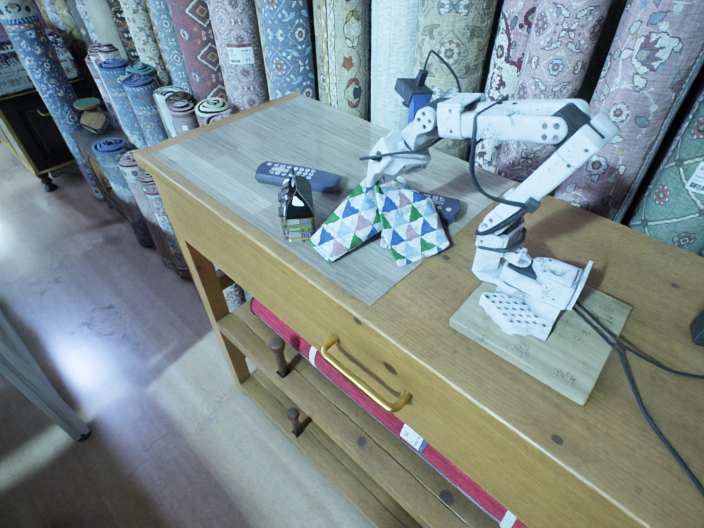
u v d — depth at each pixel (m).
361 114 1.058
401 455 0.895
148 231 1.918
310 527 1.146
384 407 0.556
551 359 0.470
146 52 1.629
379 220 0.614
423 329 0.518
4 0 1.605
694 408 0.446
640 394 0.457
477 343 0.503
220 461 1.270
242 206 0.701
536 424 0.431
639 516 0.372
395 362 0.555
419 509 0.821
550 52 0.648
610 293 0.564
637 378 0.471
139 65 1.540
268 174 0.734
